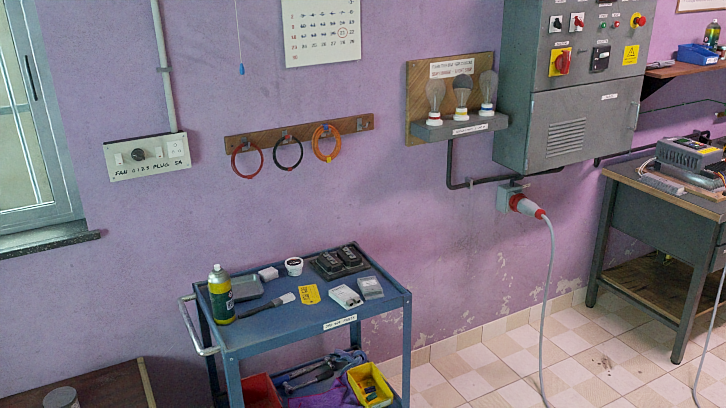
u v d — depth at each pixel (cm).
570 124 225.9
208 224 191.6
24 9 153.2
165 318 197.0
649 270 300.3
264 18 175.0
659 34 261.8
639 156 288.2
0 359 175.2
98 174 169.0
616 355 270.6
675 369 260.5
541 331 249.0
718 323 290.8
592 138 235.3
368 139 208.8
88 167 166.9
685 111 292.8
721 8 275.1
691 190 245.4
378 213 223.5
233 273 193.8
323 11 181.6
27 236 170.7
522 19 207.3
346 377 213.4
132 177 169.5
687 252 250.3
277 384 212.5
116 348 192.4
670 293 280.4
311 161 201.1
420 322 257.4
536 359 269.5
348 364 219.0
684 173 251.8
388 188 221.3
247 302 180.5
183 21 164.4
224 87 177.1
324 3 180.8
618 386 251.7
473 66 215.9
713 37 265.1
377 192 219.5
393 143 214.6
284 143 191.8
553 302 298.1
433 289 253.5
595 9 209.8
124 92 164.0
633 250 317.2
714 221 231.5
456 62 211.6
